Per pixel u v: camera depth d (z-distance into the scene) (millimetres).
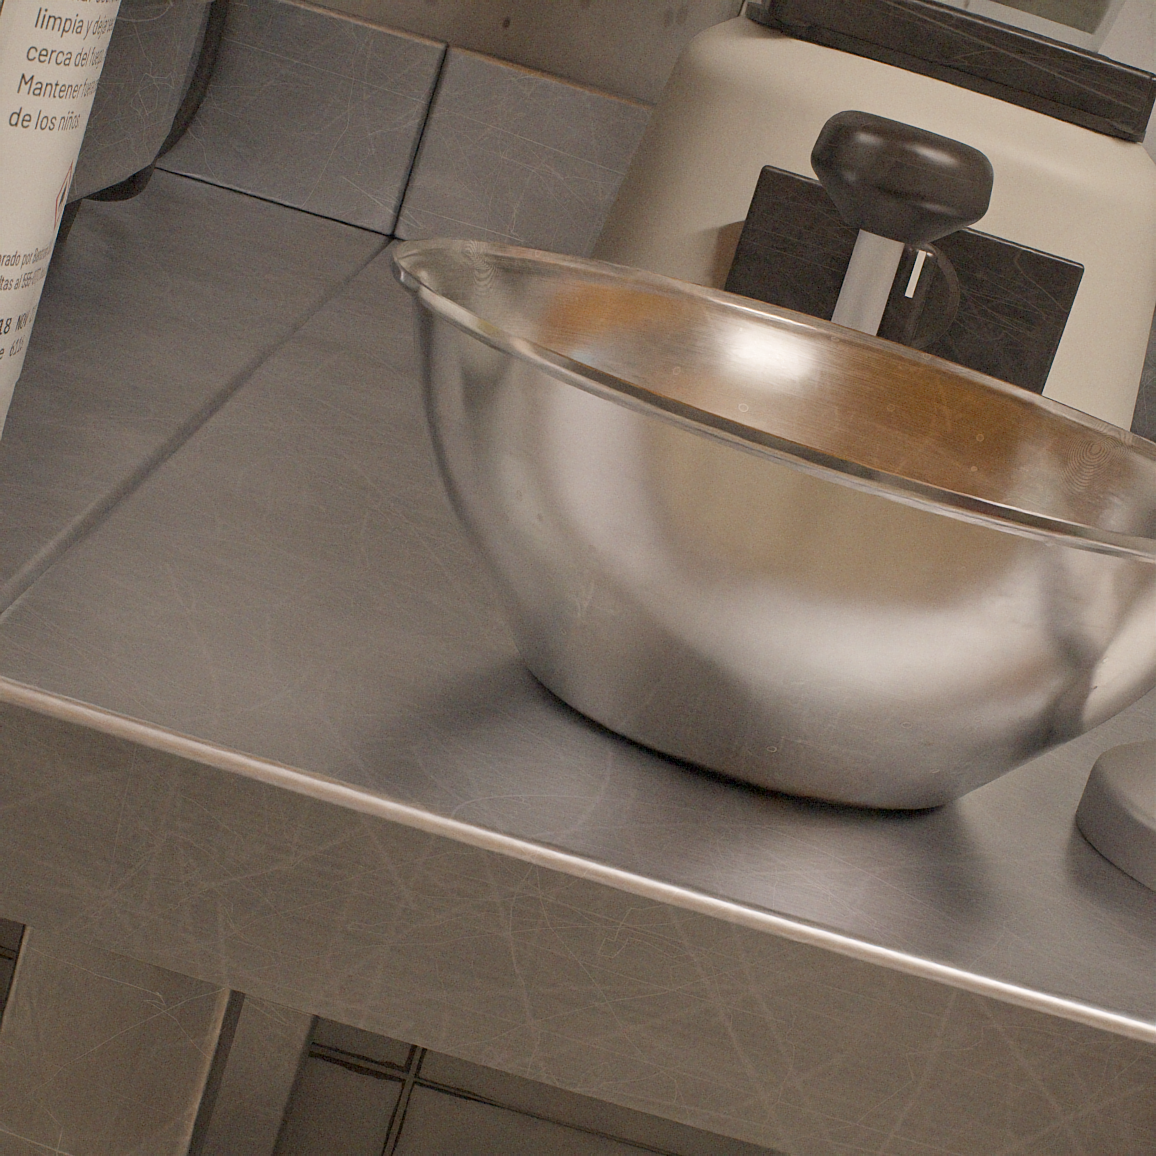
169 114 888
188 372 754
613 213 900
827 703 506
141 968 502
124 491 619
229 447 682
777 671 502
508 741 519
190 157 1125
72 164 566
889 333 818
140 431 671
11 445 621
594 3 1125
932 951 473
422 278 566
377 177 1123
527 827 474
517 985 473
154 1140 510
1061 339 852
